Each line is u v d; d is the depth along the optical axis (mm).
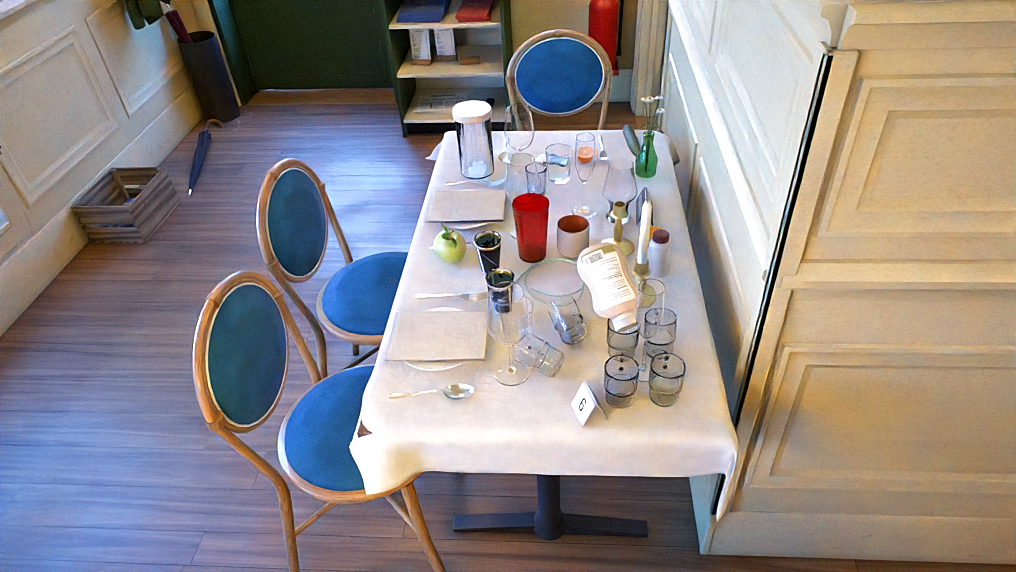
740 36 1497
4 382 2427
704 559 1814
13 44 2687
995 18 891
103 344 2559
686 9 2155
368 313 1914
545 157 2034
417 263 1658
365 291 1987
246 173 3514
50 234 2870
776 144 1235
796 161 1065
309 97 4209
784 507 1684
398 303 1546
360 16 3988
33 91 2795
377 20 3990
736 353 1489
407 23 3380
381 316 1903
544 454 1268
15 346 2570
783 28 1158
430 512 1956
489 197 1837
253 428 1464
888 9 898
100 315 2689
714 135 1637
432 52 3746
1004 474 1558
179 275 2868
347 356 2457
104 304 2741
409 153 3608
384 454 1269
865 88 982
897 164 1071
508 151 2081
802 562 1796
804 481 1607
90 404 2329
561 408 1296
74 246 3007
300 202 1875
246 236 3072
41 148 2839
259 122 3970
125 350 2529
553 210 1821
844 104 993
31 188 2778
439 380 1365
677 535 1870
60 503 2029
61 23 2940
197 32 3830
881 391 1405
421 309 1532
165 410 2294
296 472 1538
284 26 4052
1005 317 1251
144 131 3514
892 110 1005
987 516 1659
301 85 4280
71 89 3009
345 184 3388
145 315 2678
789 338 1316
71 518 1989
